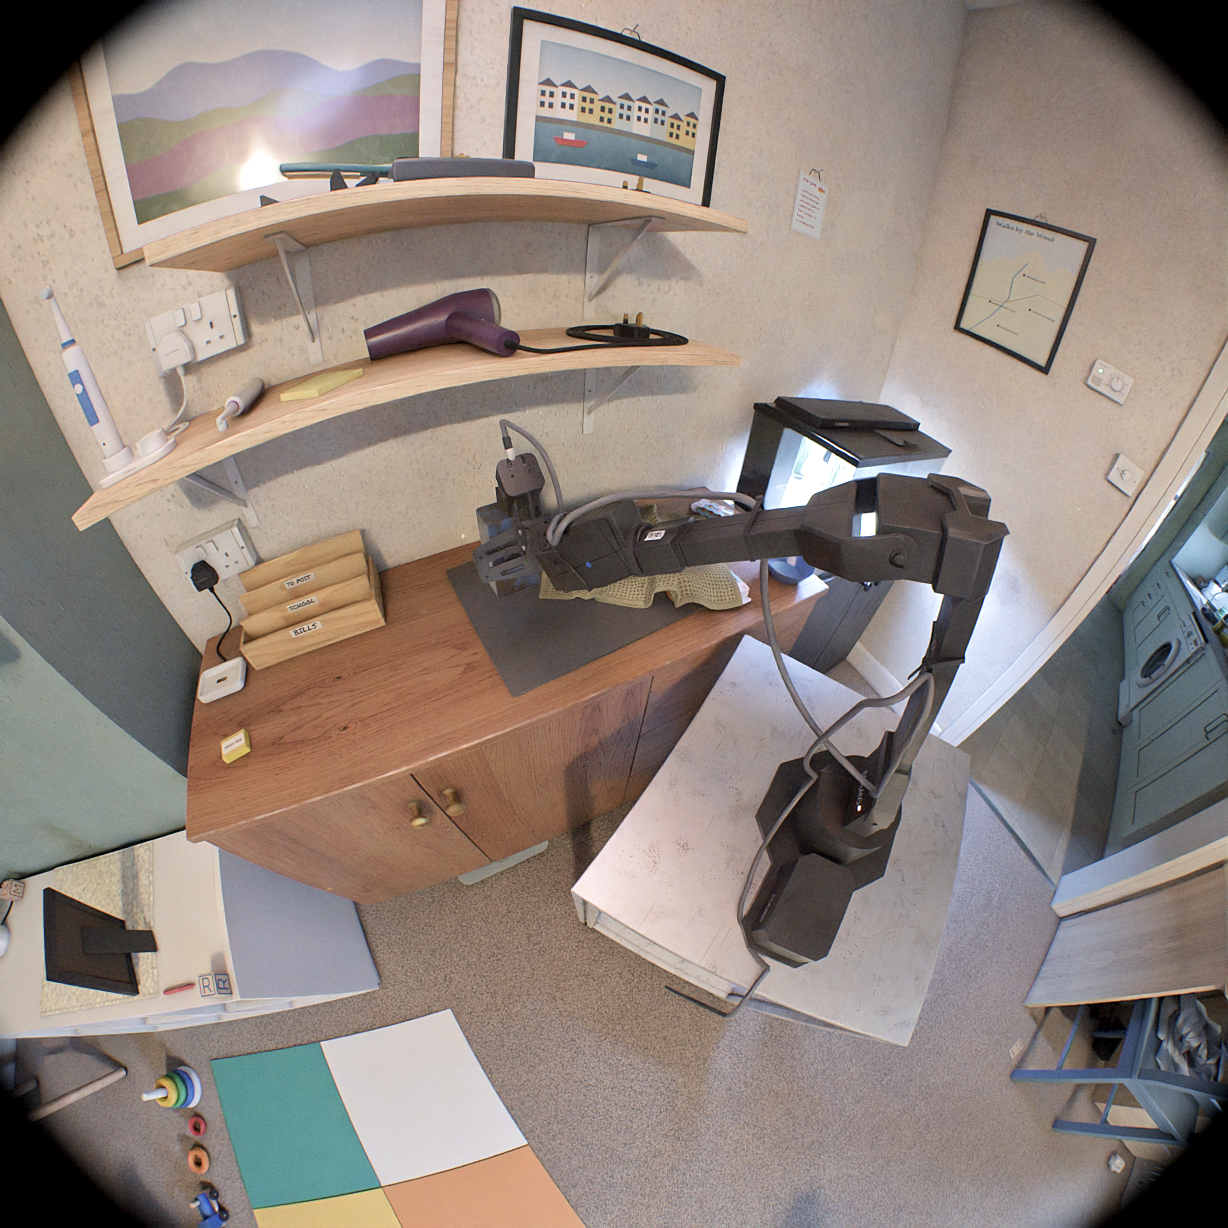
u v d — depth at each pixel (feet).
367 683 1.821
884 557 0.651
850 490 0.826
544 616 2.218
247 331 1.102
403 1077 1.782
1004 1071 1.452
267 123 0.505
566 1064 2.148
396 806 1.764
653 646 2.146
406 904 3.029
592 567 1.210
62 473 0.718
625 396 2.538
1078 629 6.925
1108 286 1.174
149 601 1.405
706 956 1.142
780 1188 1.160
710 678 2.573
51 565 0.673
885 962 1.052
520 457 1.447
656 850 1.439
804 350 2.923
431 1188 1.041
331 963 1.909
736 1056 2.216
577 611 2.262
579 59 0.810
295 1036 1.749
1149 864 1.614
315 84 0.482
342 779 1.461
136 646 1.222
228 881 1.403
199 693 1.504
